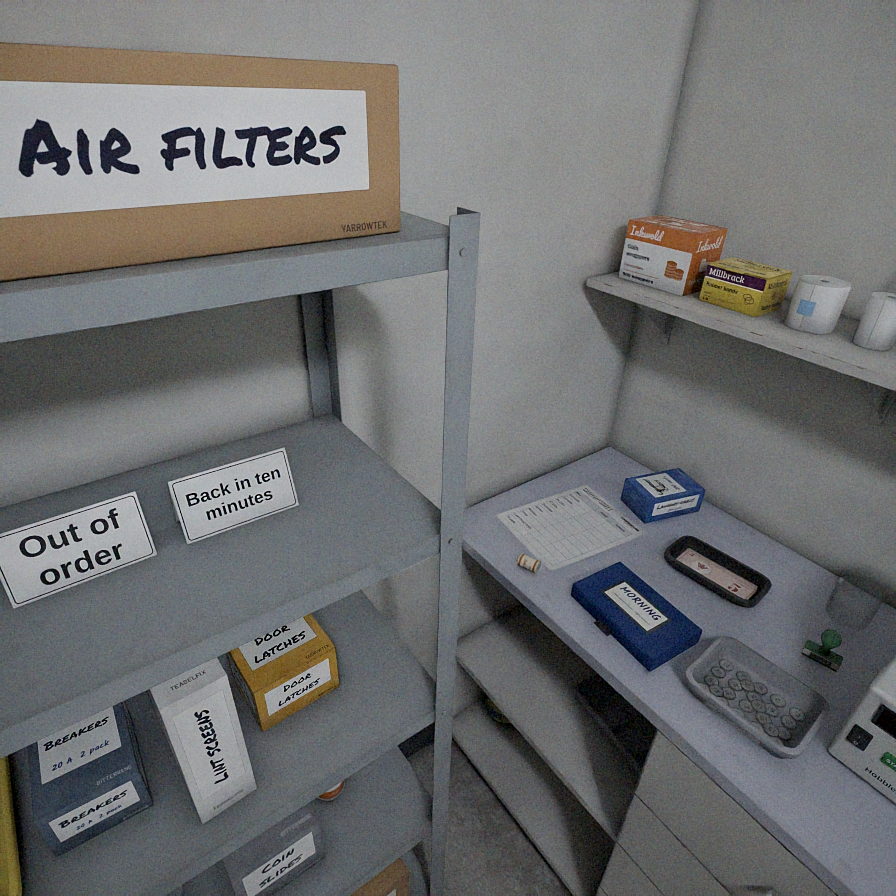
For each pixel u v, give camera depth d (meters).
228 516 0.767
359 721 0.954
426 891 1.405
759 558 1.291
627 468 1.582
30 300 0.397
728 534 1.358
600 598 1.127
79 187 0.409
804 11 1.016
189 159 0.442
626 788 1.291
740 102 1.141
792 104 1.072
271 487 0.793
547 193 1.138
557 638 1.637
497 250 1.127
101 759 0.798
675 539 1.337
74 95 0.386
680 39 1.164
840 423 1.165
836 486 1.207
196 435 0.931
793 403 1.228
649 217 1.242
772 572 1.255
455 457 0.719
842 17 0.977
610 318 1.432
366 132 0.517
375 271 0.543
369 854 1.129
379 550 0.745
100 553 0.689
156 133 0.422
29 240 0.405
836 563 1.253
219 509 0.759
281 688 0.915
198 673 0.722
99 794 0.768
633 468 1.583
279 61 0.451
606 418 1.622
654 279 1.211
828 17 0.992
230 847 0.808
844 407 1.150
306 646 0.953
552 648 1.607
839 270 1.088
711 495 1.458
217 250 0.483
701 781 0.923
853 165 1.024
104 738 0.823
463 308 0.621
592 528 1.359
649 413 1.538
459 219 0.568
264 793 0.854
